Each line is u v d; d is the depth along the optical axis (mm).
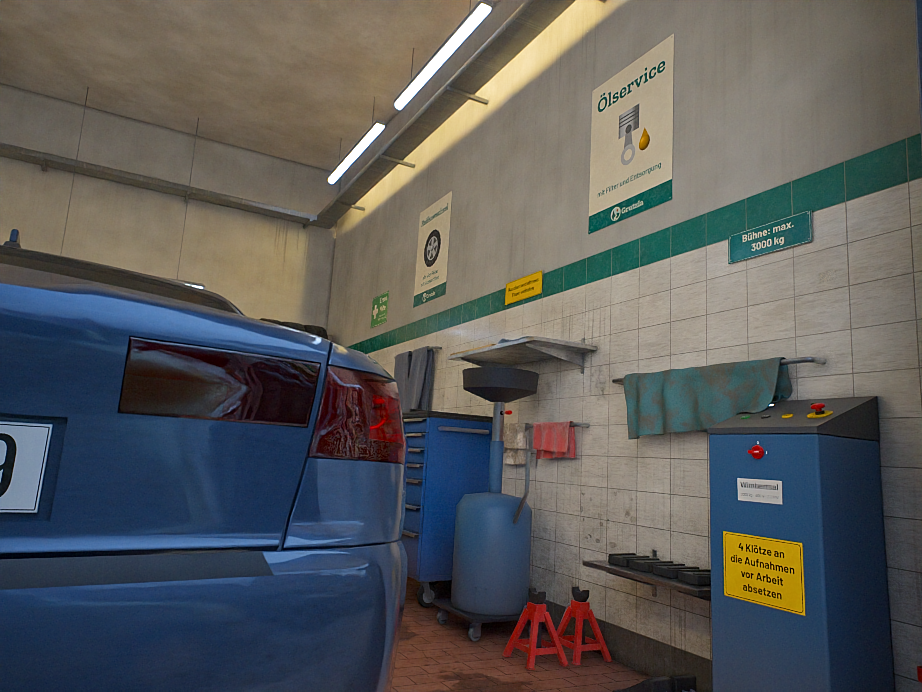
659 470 2924
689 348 2866
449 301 5027
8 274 893
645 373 2958
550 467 3621
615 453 3184
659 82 3278
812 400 2314
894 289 2153
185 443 943
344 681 1000
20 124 6659
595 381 3385
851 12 2434
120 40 5774
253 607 930
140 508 901
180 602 879
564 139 3950
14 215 6532
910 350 2086
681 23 3205
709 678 2565
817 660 1897
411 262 5801
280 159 7847
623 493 3101
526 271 4122
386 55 5721
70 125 6862
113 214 6937
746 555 2135
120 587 847
